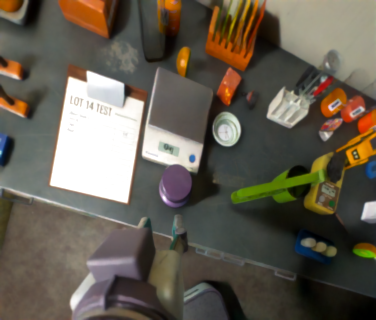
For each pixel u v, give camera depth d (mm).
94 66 413
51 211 1198
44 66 394
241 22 394
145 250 90
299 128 514
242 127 481
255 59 488
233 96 461
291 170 461
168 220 445
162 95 392
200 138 408
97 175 411
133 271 80
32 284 1179
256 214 489
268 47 495
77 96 403
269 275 1499
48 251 1195
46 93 395
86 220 1238
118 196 420
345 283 545
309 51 491
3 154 372
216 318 1139
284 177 438
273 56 498
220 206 470
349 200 547
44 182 395
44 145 395
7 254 1152
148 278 93
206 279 1398
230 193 475
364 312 1683
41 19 393
